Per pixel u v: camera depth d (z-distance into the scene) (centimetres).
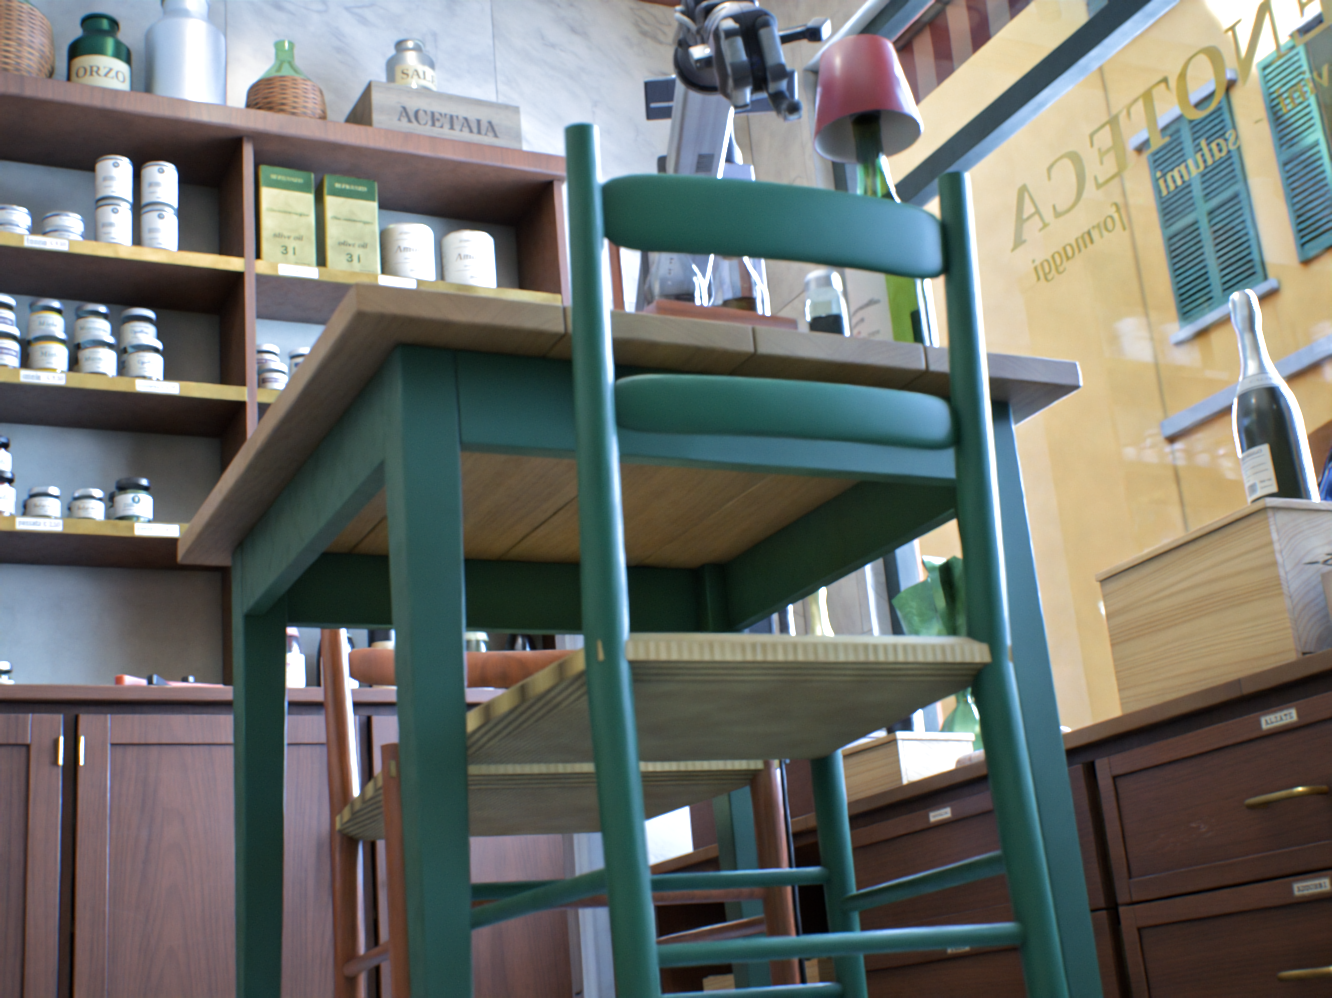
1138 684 249.2
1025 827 141.8
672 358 156.2
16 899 311.7
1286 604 224.1
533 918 350.6
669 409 140.5
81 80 391.6
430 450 145.8
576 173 142.4
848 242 149.5
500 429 149.3
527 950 348.0
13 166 397.2
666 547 212.8
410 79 427.9
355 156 408.2
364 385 156.2
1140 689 248.8
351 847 206.9
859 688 146.3
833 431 145.0
